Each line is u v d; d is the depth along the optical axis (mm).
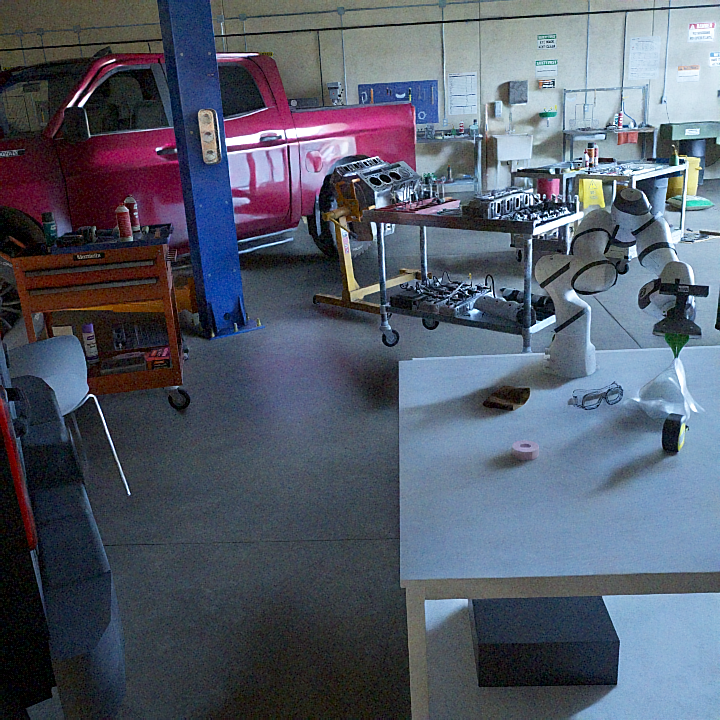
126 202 4050
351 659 2390
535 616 1978
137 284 4078
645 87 11857
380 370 4824
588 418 2199
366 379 4689
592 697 1884
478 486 1866
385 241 8863
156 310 6030
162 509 3338
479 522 1713
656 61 11780
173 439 4022
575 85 11953
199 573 2871
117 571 2914
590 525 1676
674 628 2100
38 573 1558
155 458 3820
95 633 1458
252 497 3393
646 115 12048
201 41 5239
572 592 1536
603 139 12198
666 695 1875
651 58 11770
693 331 2144
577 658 1895
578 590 1534
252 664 2394
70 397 3202
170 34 5145
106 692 1459
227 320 5859
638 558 1551
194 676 2359
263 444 3901
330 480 3499
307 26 11854
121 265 4031
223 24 11900
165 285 4130
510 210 4594
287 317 6091
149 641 2524
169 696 2285
